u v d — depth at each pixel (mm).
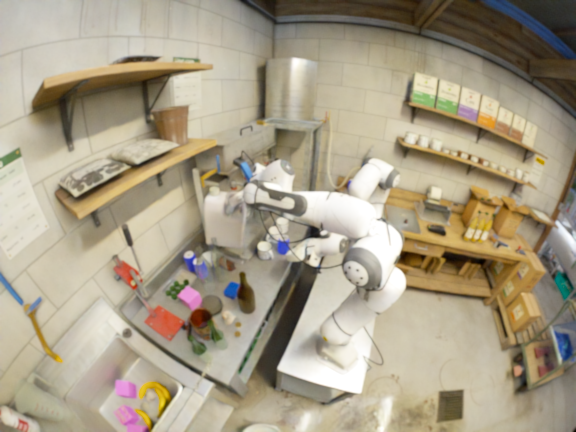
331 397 920
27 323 274
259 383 1161
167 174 976
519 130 938
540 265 961
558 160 861
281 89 1405
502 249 1201
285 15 1462
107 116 577
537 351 550
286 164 732
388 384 1078
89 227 596
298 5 1372
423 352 1252
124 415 400
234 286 1033
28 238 337
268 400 1046
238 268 1188
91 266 610
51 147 390
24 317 269
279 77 1364
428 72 1296
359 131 1814
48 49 239
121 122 647
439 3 619
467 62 1071
